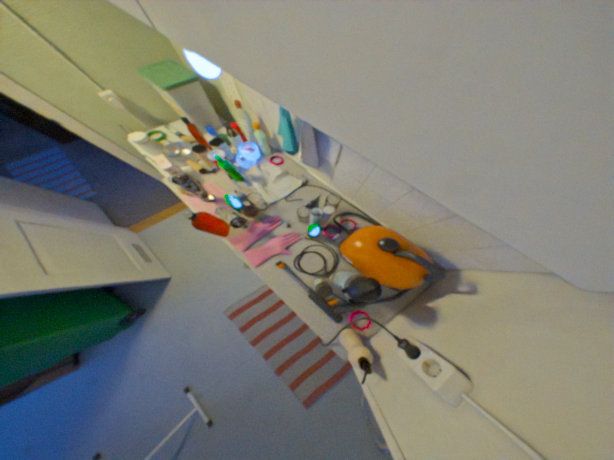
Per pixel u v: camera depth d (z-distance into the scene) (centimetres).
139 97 82.0
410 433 25.9
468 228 40.8
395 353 41.5
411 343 36.8
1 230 78.8
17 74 59.5
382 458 103.1
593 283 5.9
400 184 44.8
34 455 101.4
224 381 116.1
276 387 115.3
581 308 26.9
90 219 139.7
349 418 109.8
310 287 57.9
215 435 105.8
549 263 6.4
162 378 116.2
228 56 9.9
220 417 109.1
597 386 19.4
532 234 6.0
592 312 25.6
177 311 132.1
